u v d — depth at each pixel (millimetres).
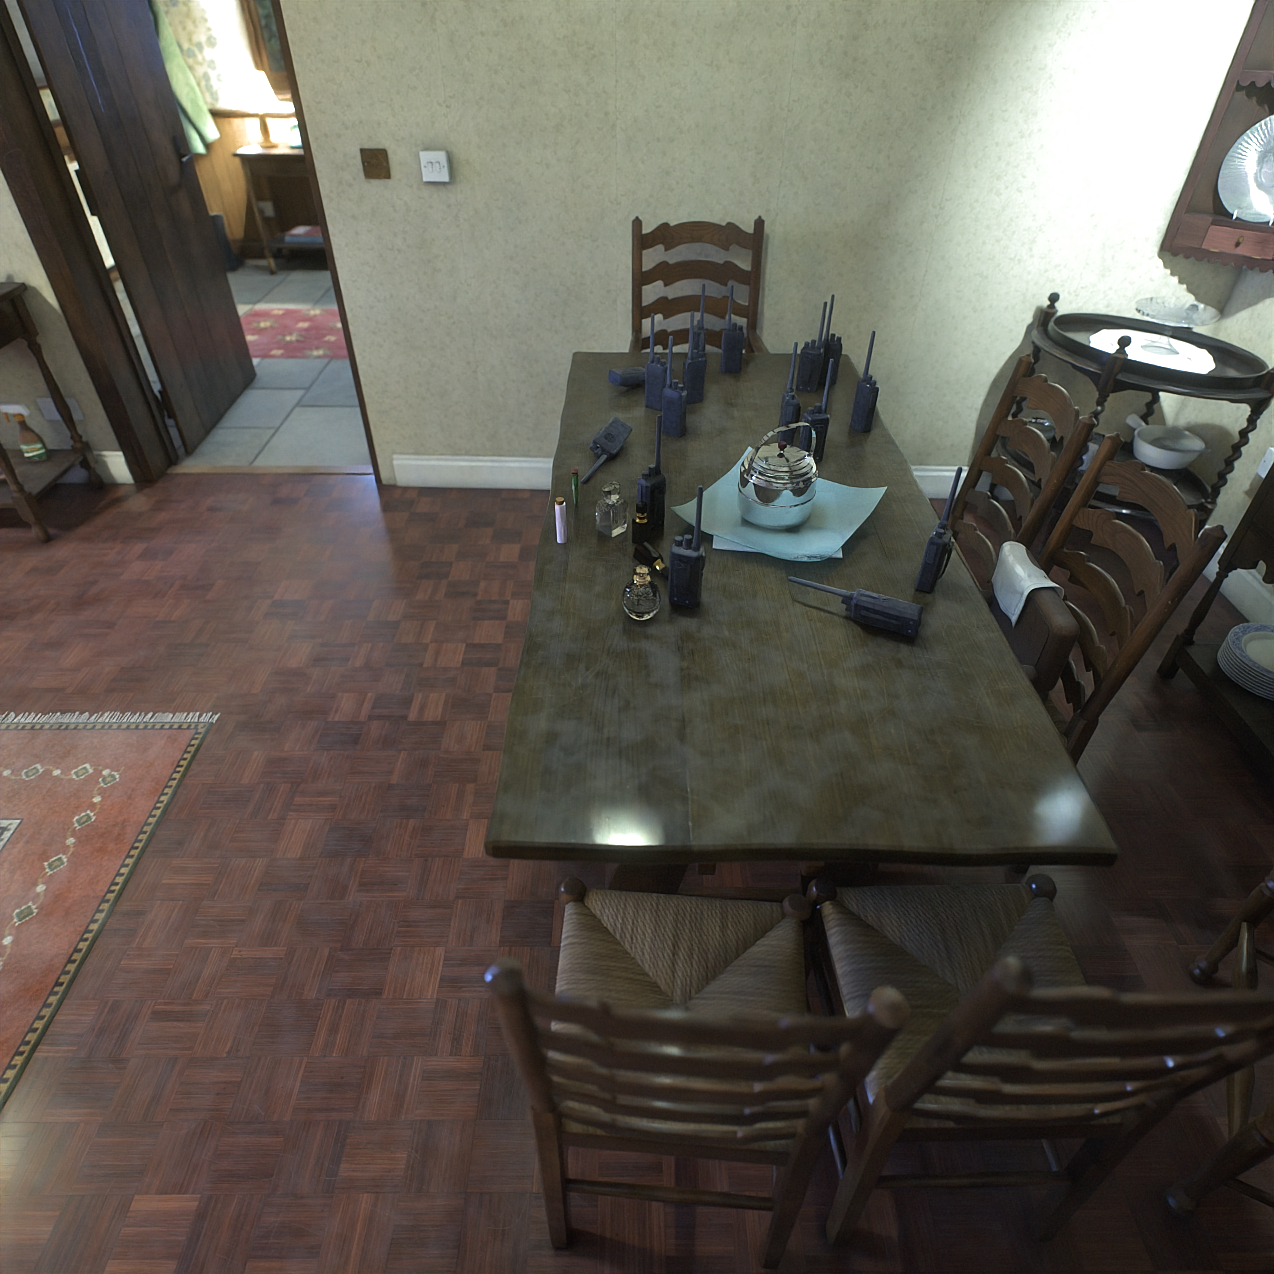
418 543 3009
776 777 1154
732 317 2884
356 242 2768
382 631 2605
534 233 2731
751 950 1286
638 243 2596
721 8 2334
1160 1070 898
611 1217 1380
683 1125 1084
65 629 2603
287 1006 1658
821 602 1477
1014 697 1285
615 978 1241
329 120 2543
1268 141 2483
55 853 1936
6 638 2566
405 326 2944
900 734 1221
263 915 1818
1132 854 1960
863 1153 1139
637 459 1909
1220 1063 931
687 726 1231
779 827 1086
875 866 1858
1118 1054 837
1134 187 2586
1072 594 2786
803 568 1562
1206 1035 817
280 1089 1535
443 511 3189
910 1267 1329
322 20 2383
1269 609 2591
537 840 1067
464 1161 1444
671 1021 712
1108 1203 1401
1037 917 1326
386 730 2265
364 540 3023
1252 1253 1347
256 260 5951
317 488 3325
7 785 2096
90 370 3053
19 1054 1576
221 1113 1502
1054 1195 1284
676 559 1410
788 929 1306
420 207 2692
